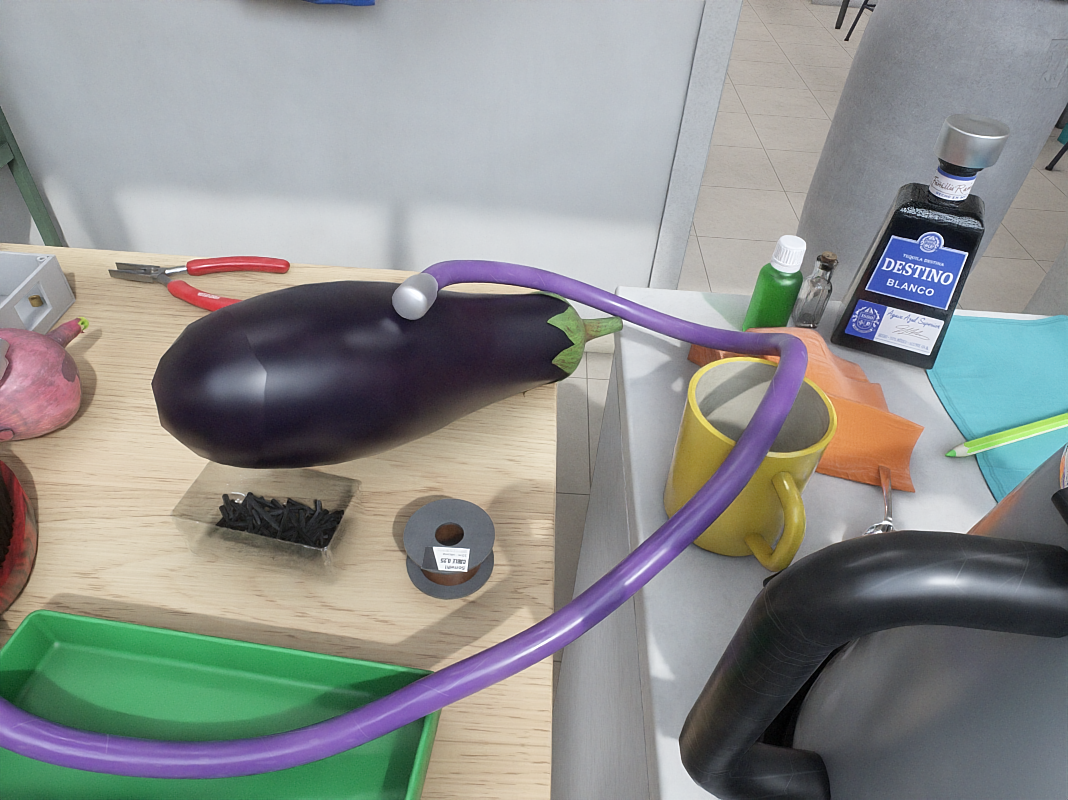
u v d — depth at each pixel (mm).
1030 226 2704
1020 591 174
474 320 444
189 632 337
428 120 1558
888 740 242
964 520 457
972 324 619
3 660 324
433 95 1521
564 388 1857
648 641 382
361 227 1740
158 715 334
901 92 1657
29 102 1555
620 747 445
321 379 362
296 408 358
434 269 420
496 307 465
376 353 382
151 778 314
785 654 193
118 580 387
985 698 204
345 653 365
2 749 319
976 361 580
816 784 271
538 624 322
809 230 2030
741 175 2871
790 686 203
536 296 493
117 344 530
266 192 1684
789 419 423
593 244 1754
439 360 412
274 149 1612
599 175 1633
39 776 312
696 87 1488
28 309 549
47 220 1659
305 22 1431
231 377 343
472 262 458
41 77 1518
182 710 336
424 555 380
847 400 489
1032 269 2466
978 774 207
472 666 311
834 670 300
